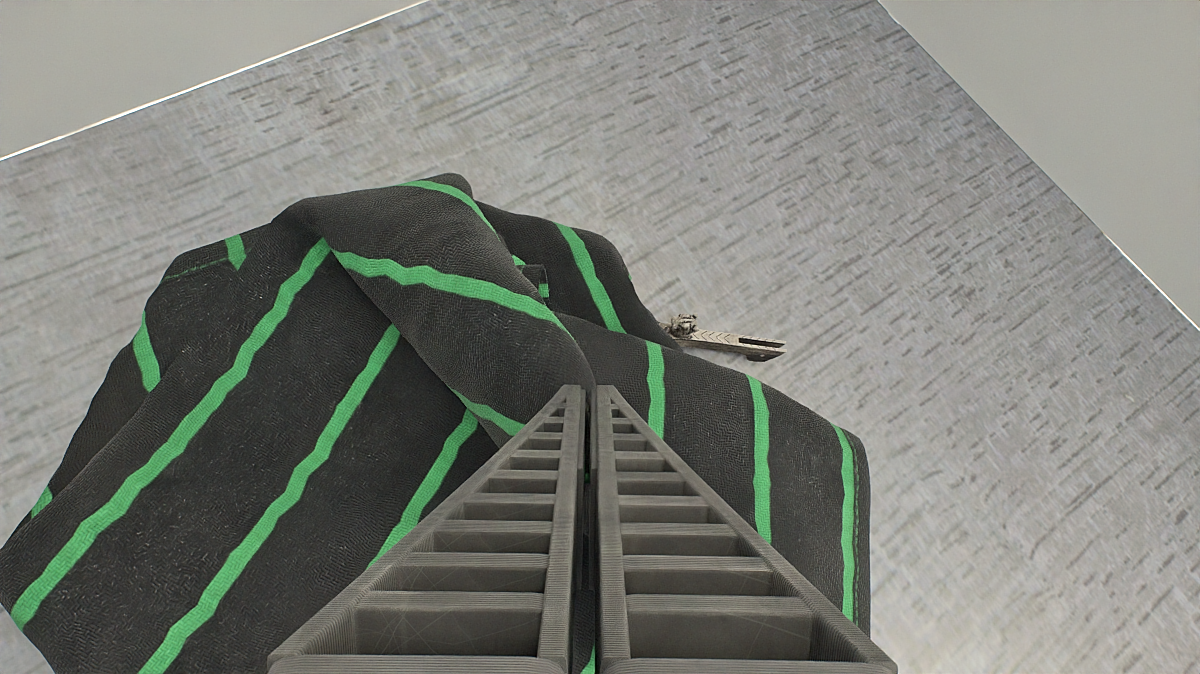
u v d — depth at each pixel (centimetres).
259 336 24.1
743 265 30.1
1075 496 29.2
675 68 33.2
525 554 10.0
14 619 19.5
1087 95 32.5
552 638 8.2
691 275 29.4
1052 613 27.2
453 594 9.1
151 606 20.2
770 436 24.8
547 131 30.5
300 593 21.5
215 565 21.2
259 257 24.4
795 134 33.3
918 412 29.2
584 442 15.4
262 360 24.0
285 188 27.1
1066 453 29.9
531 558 9.9
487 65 31.1
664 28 34.0
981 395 30.1
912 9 36.5
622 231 29.5
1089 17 31.1
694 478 12.5
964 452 28.9
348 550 22.2
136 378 23.3
